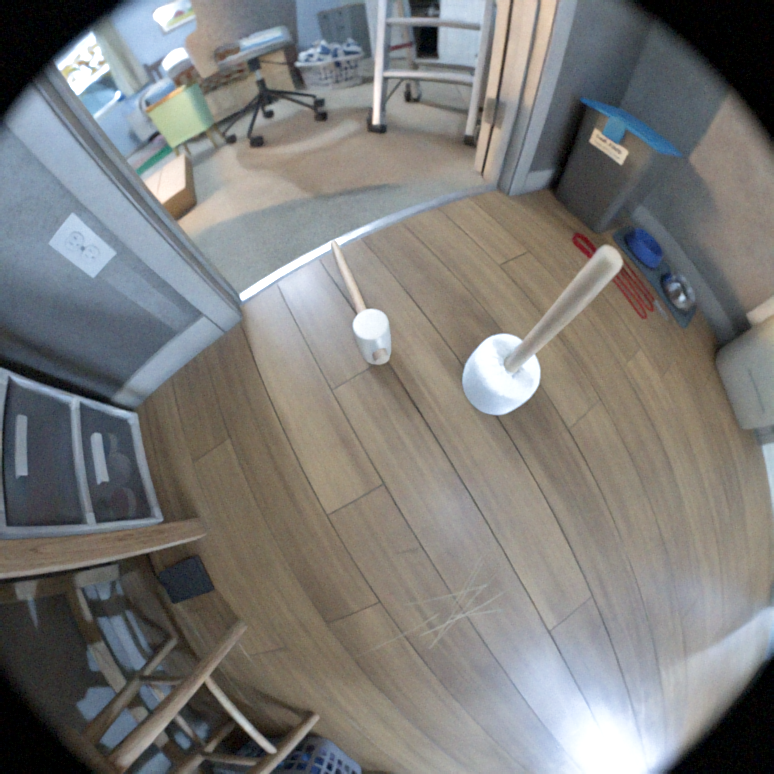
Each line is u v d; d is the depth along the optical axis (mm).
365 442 501
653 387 465
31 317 195
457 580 419
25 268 139
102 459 377
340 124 889
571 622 357
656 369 475
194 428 539
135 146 1675
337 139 831
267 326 586
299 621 416
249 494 492
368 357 501
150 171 1168
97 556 201
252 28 310
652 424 444
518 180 592
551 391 492
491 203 644
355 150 783
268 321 589
